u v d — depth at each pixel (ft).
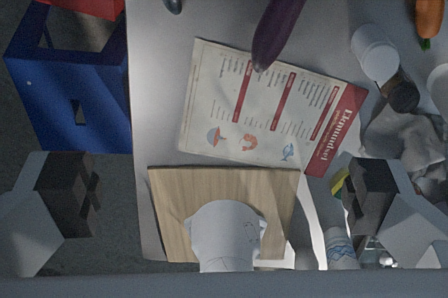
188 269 7.199
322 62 1.762
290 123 2.060
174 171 2.182
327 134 2.161
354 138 2.216
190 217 2.540
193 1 1.425
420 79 1.904
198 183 2.298
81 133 2.833
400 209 0.314
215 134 2.044
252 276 0.206
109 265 6.687
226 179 2.309
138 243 6.296
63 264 6.425
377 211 0.328
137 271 6.992
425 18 1.508
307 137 2.162
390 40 1.557
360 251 3.145
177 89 1.768
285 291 0.202
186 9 1.448
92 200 0.304
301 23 1.577
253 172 2.294
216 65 1.691
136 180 2.233
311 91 1.897
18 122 3.968
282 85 1.843
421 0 1.454
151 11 1.429
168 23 1.484
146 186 2.290
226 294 0.194
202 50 1.613
